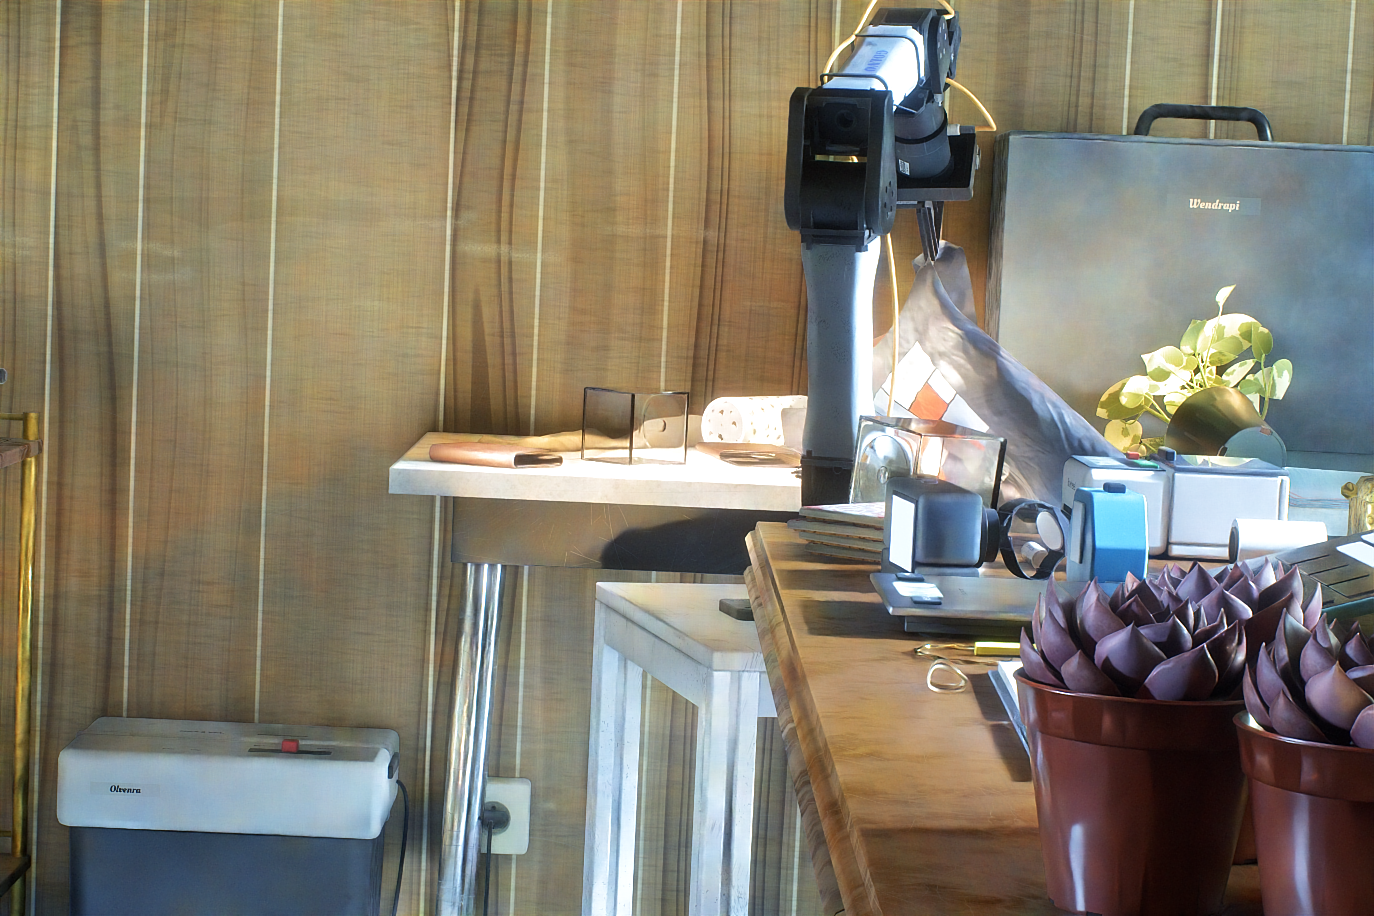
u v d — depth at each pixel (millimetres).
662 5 3478
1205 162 3261
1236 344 3262
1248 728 941
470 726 3111
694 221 3499
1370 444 3280
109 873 3300
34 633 3533
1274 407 3280
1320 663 936
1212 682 994
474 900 3479
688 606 2748
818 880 1236
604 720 2872
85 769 3279
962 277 3078
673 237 3500
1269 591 1099
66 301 3501
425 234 3498
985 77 3487
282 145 3488
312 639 3536
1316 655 937
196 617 3533
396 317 3505
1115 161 3263
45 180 3490
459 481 3020
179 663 3537
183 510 3522
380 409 3514
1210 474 2145
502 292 3504
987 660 1608
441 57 3481
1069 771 1007
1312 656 938
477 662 3108
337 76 3482
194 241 3497
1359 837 918
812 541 2087
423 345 3508
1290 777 926
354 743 3396
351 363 3509
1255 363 3277
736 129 3490
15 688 3417
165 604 3531
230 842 3297
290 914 3306
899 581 1792
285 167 3490
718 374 3513
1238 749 1002
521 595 3533
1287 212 3262
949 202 3499
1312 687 926
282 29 3477
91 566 3527
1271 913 949
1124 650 993
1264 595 1099
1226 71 3489
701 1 3478
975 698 1476
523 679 3541
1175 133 3494
